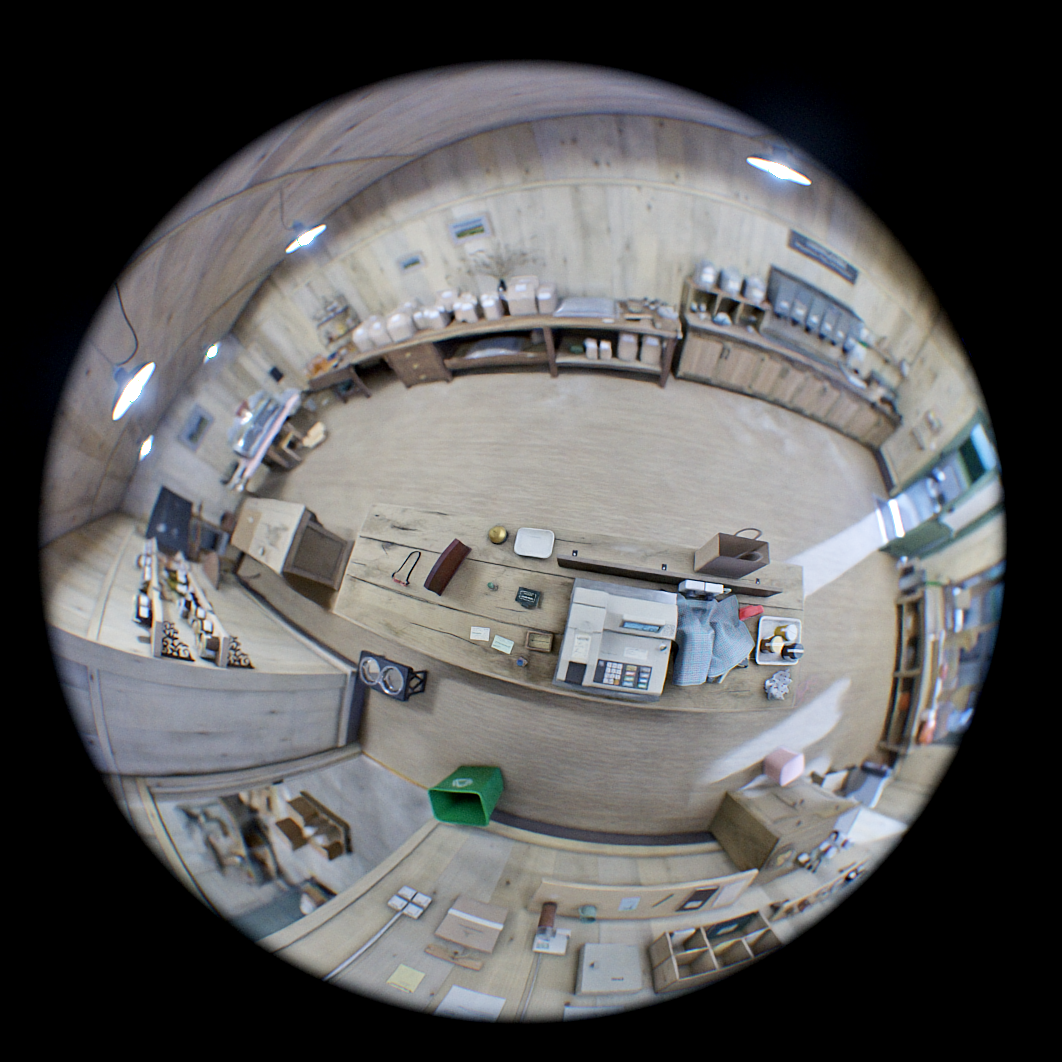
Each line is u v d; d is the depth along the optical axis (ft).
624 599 2.986
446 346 9.682
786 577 2.978
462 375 10.783
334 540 7.687
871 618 3.756
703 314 5.864
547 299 6.886
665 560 3.553
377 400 11.708
